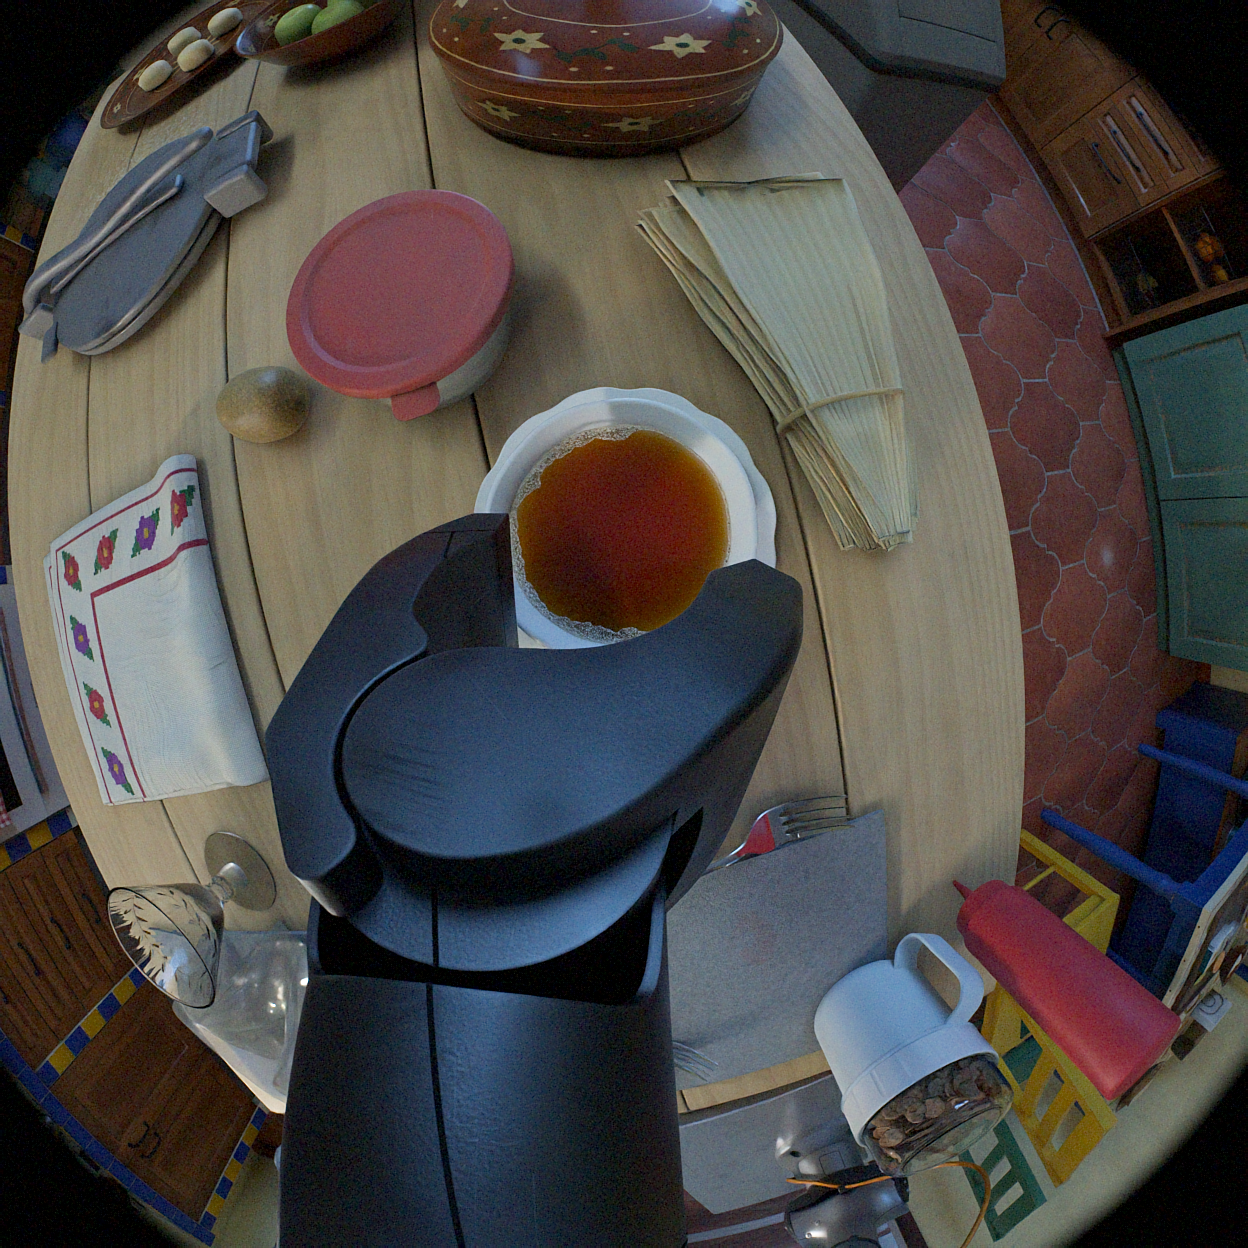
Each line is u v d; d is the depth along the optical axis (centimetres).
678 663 9.2
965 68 37.1
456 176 22.2
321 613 25.0
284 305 22.6
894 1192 23.3
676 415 19.0
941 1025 20.5
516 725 7.8
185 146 13.8
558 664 9.0
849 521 24.2
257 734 25.5
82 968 75.9
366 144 21.2
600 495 20.2
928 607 26.9
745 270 20.3
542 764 7.3
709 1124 33.0
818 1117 34.1
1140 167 53.4
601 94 16.5
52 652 23.7
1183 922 61.4
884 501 22.9
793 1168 33.1
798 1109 33.6
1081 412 111.0
